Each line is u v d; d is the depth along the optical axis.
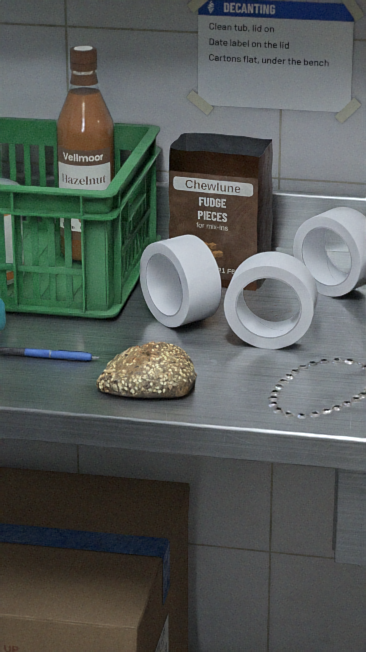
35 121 2.303
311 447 1.813
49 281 2.089
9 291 2.159
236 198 2.143
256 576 2.588
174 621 2.367
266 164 2.147
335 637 2.604
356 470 1.815
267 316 2.108
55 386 1.919
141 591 2.150
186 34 2.273
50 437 1.872
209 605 2.626
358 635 2.594
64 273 2.079
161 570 2.226
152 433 1.845
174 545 2.322
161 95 2.314
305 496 2.517
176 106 2.316
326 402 1.880
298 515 2.532
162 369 1.883
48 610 2.111
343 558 1.873
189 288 2.018
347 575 2.556
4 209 2.056
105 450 2.553
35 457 2.582
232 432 1.825
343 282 2.145
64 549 2.244
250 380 1.934
